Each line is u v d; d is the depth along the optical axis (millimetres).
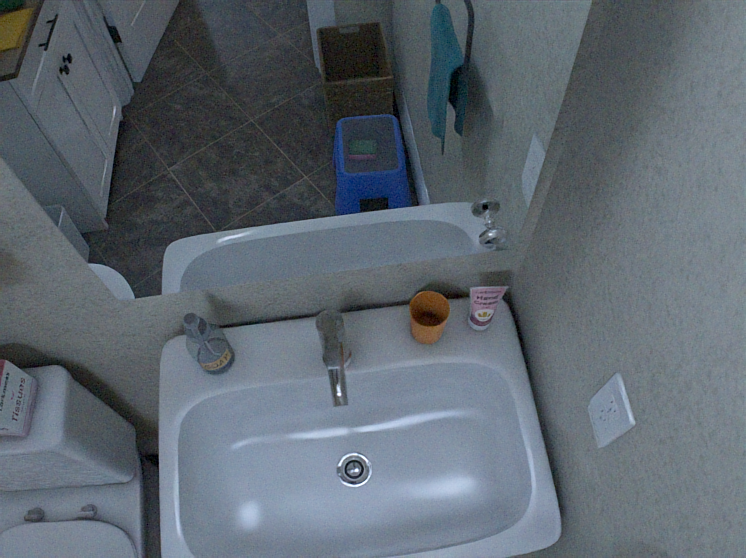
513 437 1024
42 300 947
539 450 973
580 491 888
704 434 520
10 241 791
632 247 630
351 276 1026
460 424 1131
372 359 1055
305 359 1057
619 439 723
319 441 1126
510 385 1029
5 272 857
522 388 1024
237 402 1076
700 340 514
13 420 989
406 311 1097
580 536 905
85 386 1303
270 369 1049
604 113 646
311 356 1060
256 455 1112
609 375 736
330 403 1132
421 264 1023
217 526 1027
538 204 907
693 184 492
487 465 1083
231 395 1048
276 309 1096
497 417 1084
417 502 1069
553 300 922
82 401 1161
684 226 518
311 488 1086
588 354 801
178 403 1022
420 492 1078
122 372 1259
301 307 1102
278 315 1118
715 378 495
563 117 736
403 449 1117
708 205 474
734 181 432
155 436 1711
